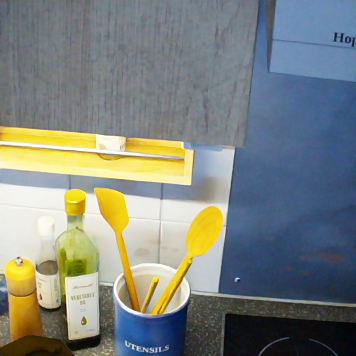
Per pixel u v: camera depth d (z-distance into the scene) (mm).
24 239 1346
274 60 600
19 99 813
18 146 1182
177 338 1172
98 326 1232
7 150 1171
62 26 761
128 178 1146
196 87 787
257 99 1152
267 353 1257
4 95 811
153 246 1329
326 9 572
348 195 1234
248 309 1351
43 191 1284
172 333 1155
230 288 1367
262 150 1201
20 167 1152
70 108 814
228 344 1271
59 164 1147
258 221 1279
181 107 802
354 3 567
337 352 1263
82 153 1174
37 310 1212
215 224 1162
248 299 1372
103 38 765
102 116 816
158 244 1326
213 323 1319
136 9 745
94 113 815
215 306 1353
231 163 1221
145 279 1218
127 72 784
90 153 1175
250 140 1193
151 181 1146
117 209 1130
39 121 826
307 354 1258
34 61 786
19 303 1183
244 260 1328
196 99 795
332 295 1357
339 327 1312
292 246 1302
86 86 797
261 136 1187
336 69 600
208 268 1346
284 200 1250
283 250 1308
